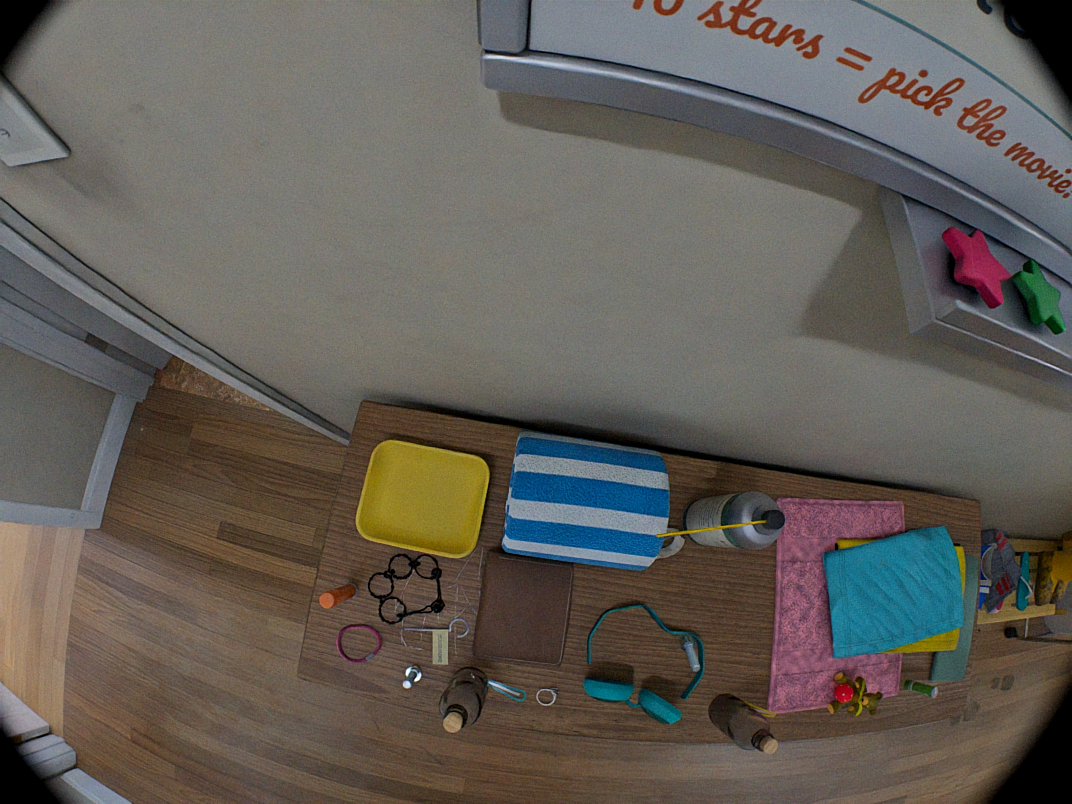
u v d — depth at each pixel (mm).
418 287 247
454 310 269
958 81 67
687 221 158
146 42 97
